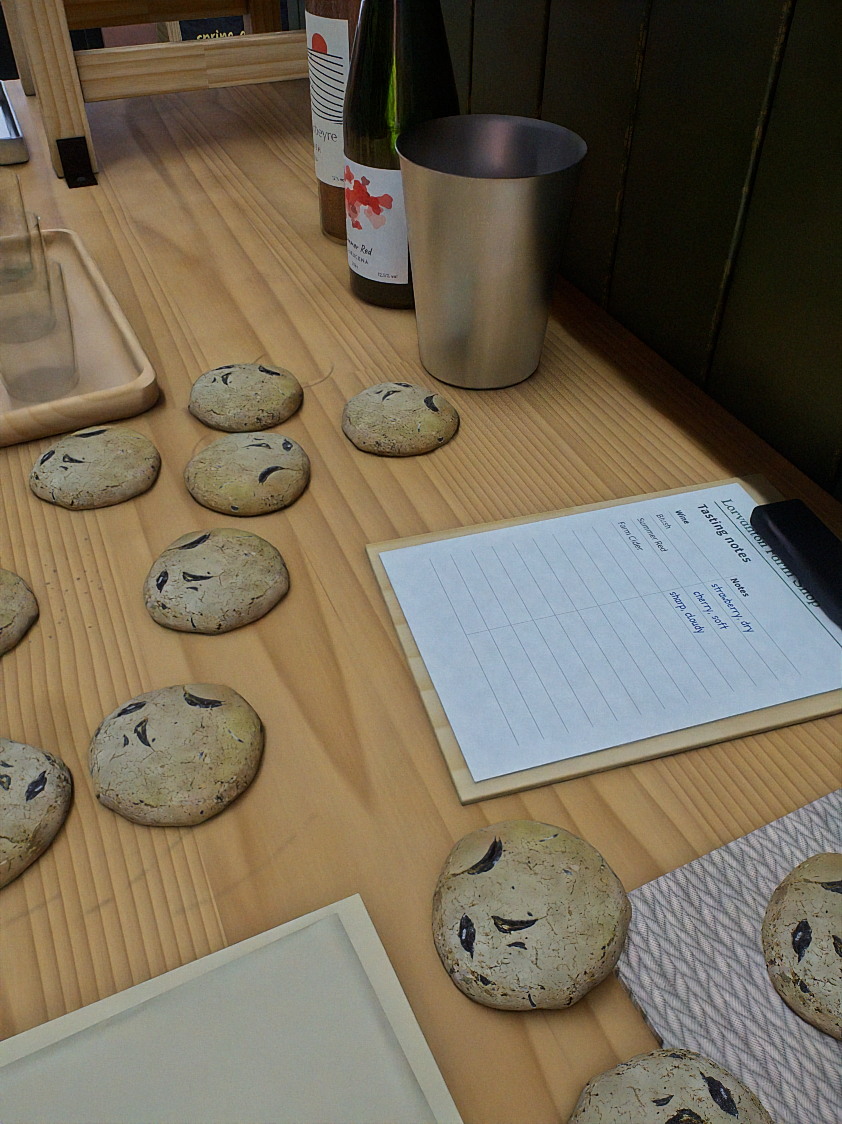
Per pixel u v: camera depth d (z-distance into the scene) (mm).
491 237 543
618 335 680
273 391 595
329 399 615
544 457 568
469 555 493
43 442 577
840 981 314
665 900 351
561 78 690
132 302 715
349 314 702
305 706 424
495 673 432
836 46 465
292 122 1033
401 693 430
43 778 381
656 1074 294
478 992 321
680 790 392
